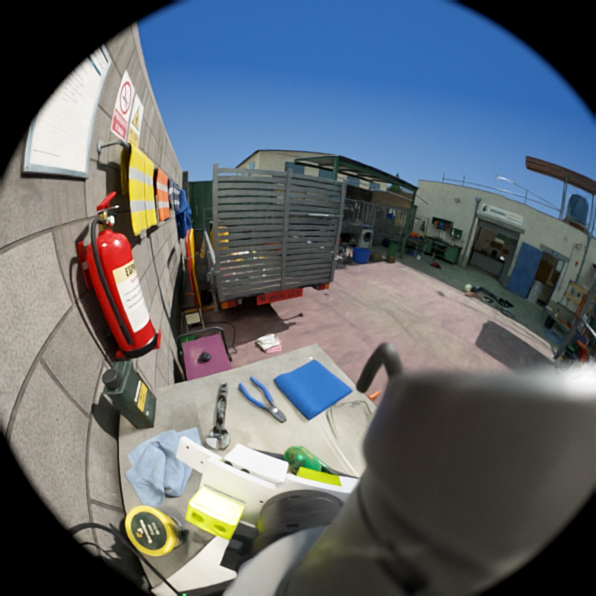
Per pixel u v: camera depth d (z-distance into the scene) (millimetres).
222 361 1187
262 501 76
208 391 473
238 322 2235
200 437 349
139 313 432
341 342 2124
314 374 581
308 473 95
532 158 3024
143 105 415
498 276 6899
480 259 7560
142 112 441
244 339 1987
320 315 2571
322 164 4820
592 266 2100
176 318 1775
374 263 5191
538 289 4560
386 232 8040
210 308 2407
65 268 209
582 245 2347
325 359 654
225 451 336
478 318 2987
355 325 2444
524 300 4758
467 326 2682
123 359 473
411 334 2370
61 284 195
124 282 364
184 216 2637
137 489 173
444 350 2108
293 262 1929
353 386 559
